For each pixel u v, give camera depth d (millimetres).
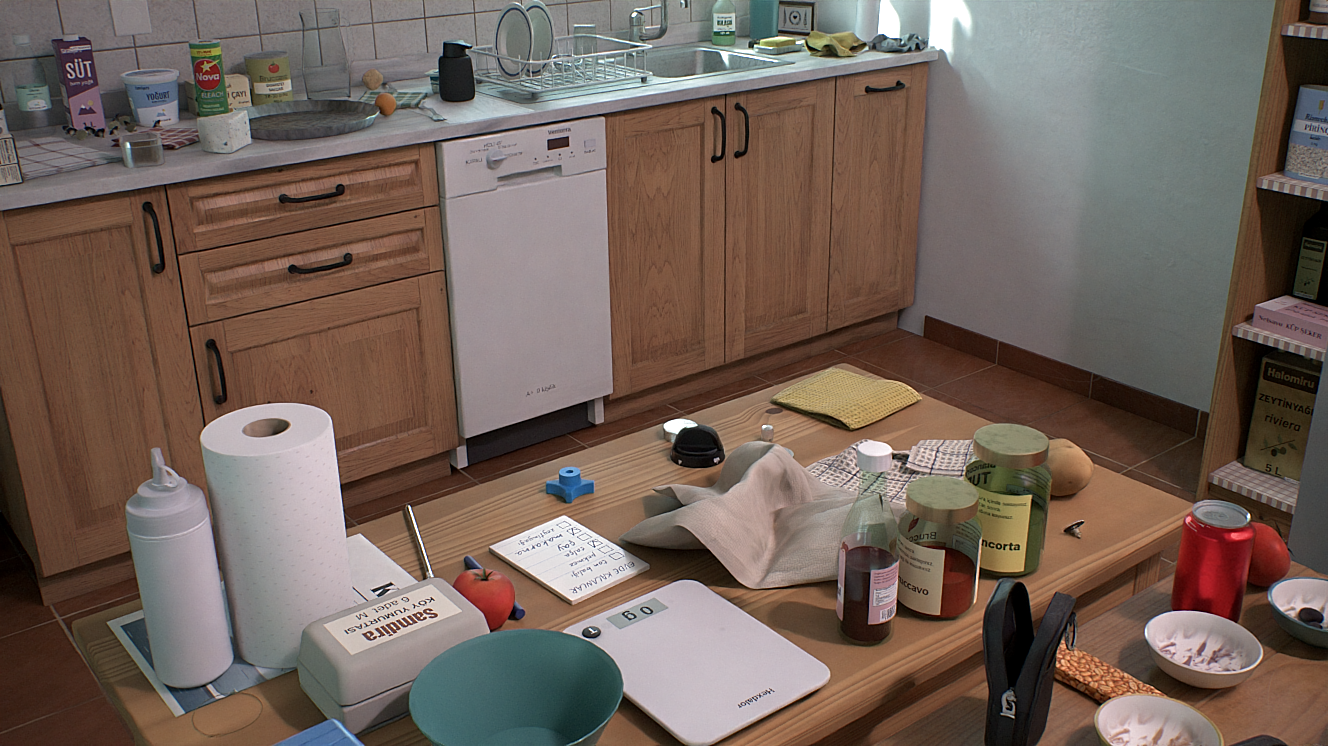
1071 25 3432
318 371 2901
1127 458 3317
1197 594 1286
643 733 1138
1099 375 3630
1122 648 1280
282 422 1219
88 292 2544
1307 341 2807
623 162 3246
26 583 2832
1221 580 1271
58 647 2604
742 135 3461
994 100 3691
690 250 3471
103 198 2508
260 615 1211
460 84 3095
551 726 1137
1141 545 1428
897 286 4041
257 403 2834
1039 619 1402
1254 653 1220
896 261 4011
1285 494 2958
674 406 3659
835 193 3744
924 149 3943
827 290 3846
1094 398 3657
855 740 1255
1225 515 1282
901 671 1217
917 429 1709
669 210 3385
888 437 1687
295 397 2886
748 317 3687
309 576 1208
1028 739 1112
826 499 1411
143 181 2511
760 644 1229
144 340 2646
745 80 3366
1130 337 3525
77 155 2616
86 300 2546
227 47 3138
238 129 2666
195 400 2743
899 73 3759
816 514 1392
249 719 1164
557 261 3183
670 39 3913
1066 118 3515
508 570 1395
